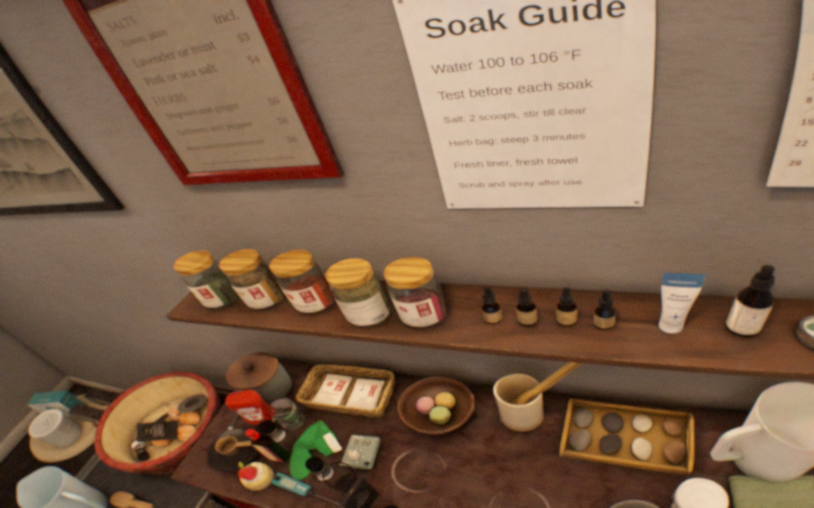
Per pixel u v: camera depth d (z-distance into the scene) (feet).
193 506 4.626
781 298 2.492
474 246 2.891
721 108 1.838
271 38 2.112
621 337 2.534
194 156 2.934
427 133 2.361
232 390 5.871
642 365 2.389
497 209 2.614
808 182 1.886
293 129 2.549
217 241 3.643
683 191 2.194
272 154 2.737
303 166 2.716
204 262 3.269
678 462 3.129
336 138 2.546
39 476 4.529
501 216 2.645
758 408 2.936
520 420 3.543
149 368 6.732
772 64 1.635
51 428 7.294
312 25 2.072
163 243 3.898
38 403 7.859
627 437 3.420
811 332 2.168
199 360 5.818
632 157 2.123
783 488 2.753
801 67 1.550
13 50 2.654
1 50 2.638
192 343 5.442
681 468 3.054
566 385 3.841
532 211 2.556
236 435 4.185
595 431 3.524
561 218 2.537
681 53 1.723
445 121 2.261
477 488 3.367
